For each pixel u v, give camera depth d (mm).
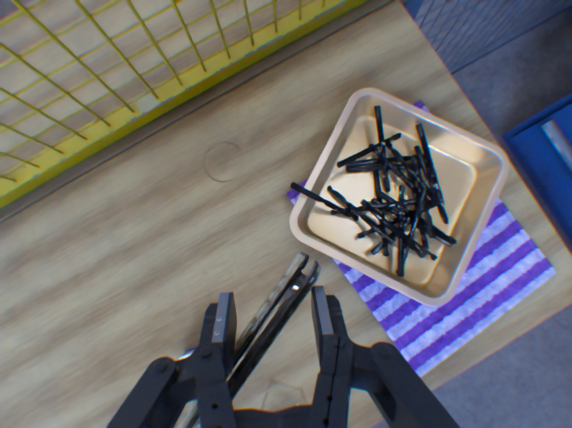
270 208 517
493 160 474
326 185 513
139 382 147
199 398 134
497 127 1486
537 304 489
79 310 510
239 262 510
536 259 492
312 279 189
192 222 519
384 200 508
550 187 1342
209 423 125
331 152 475
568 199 1290
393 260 498
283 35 512
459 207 503
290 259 508
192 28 554
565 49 1515
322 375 140
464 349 486
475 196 489
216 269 510
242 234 514
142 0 563
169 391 153
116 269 515
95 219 524
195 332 501
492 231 499
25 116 408
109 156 535
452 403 1367
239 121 534
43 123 545
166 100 506
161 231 519
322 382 137
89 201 528
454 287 446
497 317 485
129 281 512
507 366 1375
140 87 546
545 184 1358
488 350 484
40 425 493
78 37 559
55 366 502
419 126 475
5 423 495
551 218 1435
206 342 171
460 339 483
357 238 503
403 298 492
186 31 417
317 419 124
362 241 502
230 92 540
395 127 516
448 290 446
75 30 561
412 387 138
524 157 1387
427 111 522
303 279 187
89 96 547
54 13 566
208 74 508
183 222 519
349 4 526
